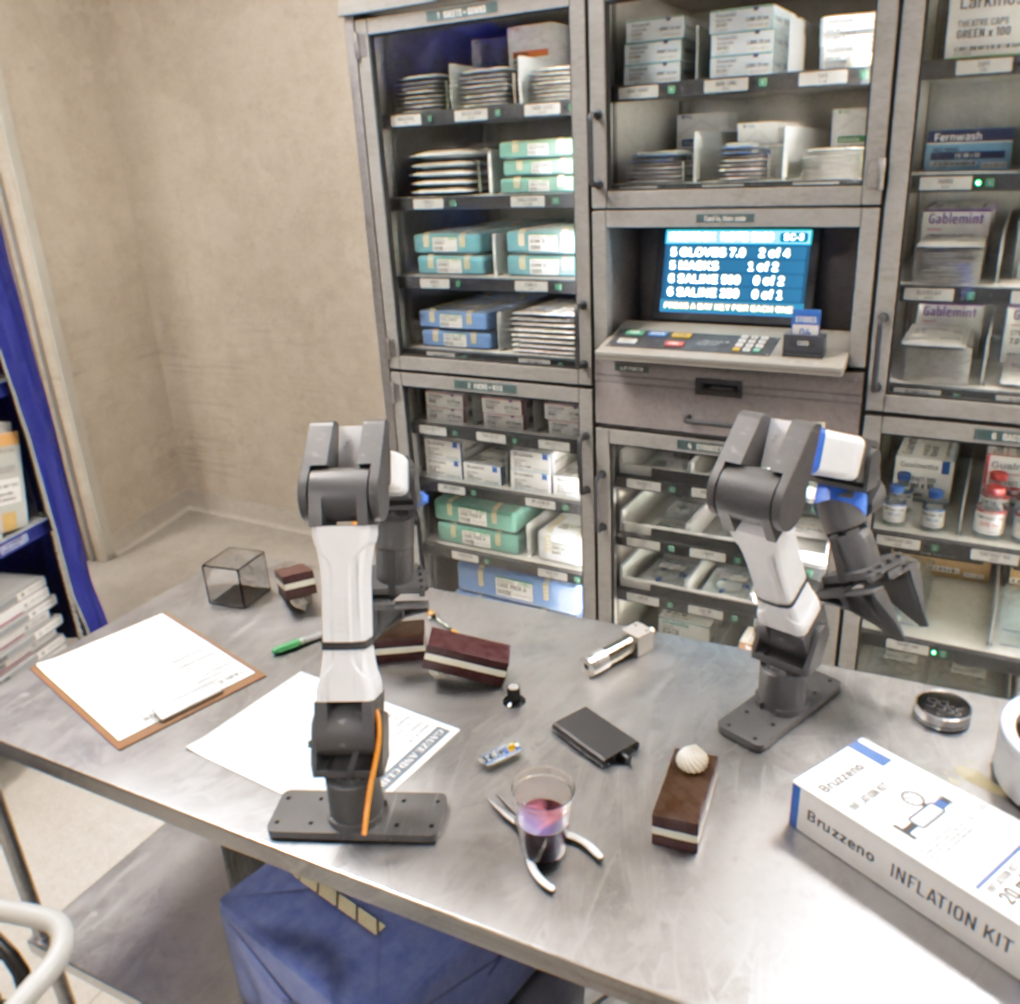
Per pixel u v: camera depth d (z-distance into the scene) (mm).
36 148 3300
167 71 3454
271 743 1135
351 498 944
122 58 3547
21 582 2514
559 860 925
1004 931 763
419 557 2687
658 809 932
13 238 3280
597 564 2386
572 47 1910
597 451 2240
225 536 3996
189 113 3474
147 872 1516
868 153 1699
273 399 3807
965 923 795
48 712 1226
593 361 2170
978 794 986
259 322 3686
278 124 3278
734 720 1118
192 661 1330
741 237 2038
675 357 1969
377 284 2398
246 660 1334
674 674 1245
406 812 987
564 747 1102
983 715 1121
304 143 3250
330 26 3021
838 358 1835
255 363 3784
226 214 3565
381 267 2371
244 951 1185
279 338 3662
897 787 922
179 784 1068
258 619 1455
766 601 1054
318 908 1179
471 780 1052
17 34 3179
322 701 946
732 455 955
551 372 2227
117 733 1165
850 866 897
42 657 2550
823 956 798
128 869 1524
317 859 942
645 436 2159
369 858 940
